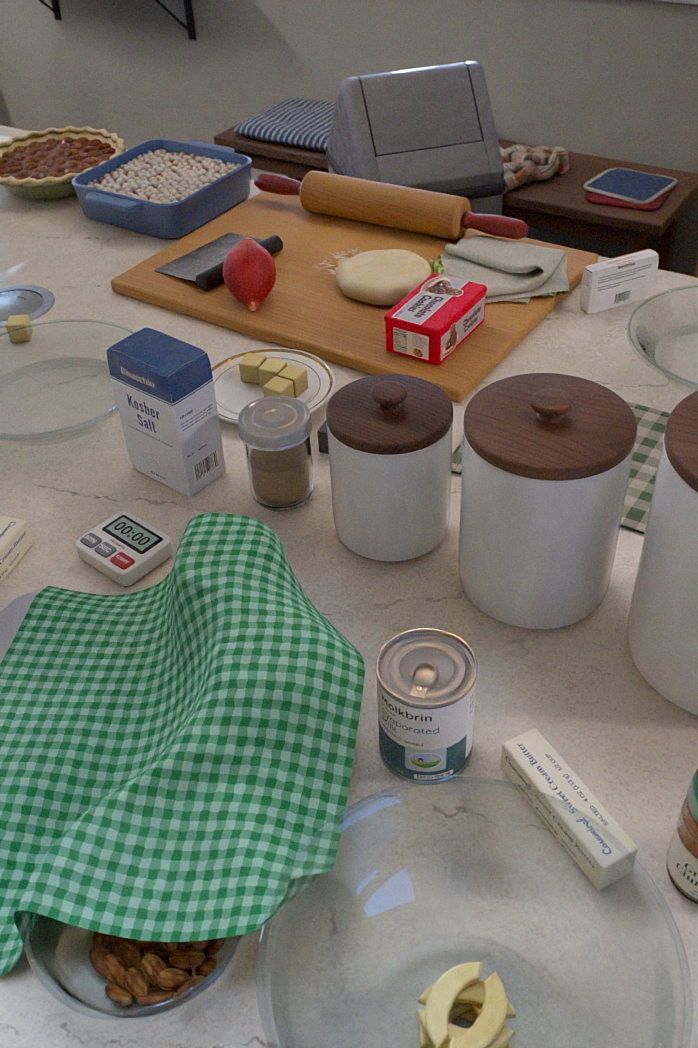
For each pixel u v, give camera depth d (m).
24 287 1.433
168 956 0.664
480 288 1.234
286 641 0.735
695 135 2.761
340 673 0.728
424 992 0.617
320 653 0.730
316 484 1.063
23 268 1.483
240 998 0.657
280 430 0.968
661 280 1.370
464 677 0.732
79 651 0.859
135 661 0.846
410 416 0.894
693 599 0.739
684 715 0.814
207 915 0.638
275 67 3.369
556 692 0.838
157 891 0.660
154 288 1.376
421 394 0.920
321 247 1.450
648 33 2.676
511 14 2.843
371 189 1.460
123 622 0.885
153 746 0.780
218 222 1.531
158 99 3.725
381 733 0.771
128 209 1.498
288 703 0.706
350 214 1.488
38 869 0.655
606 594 0.922
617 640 0.878
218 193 1.563
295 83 3.363
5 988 0.668
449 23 2.956
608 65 2.779
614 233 2.667
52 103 4.037
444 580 0.945
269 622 0.750
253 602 0.767
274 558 0.815
